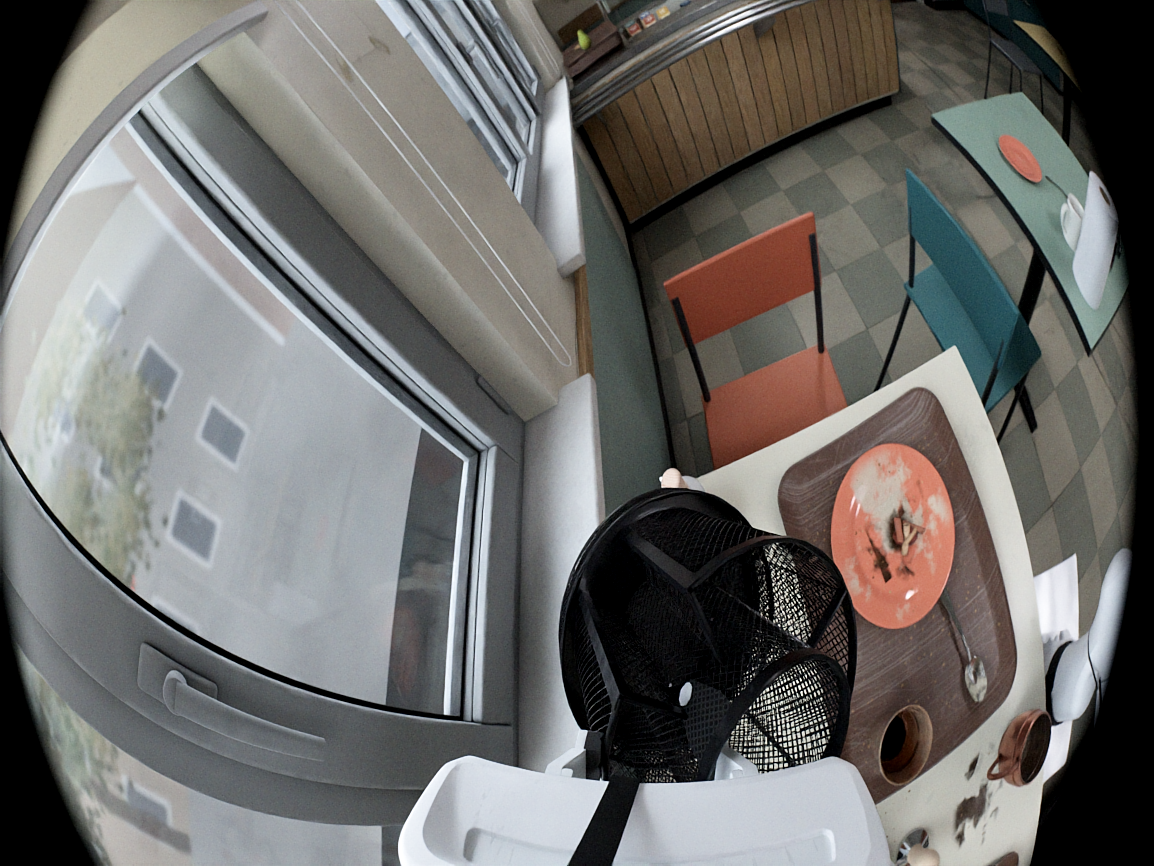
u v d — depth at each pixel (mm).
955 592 284
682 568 195
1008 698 145
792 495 515
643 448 1077
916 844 164
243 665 194
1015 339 402
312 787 199
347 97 339
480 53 835
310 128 298
